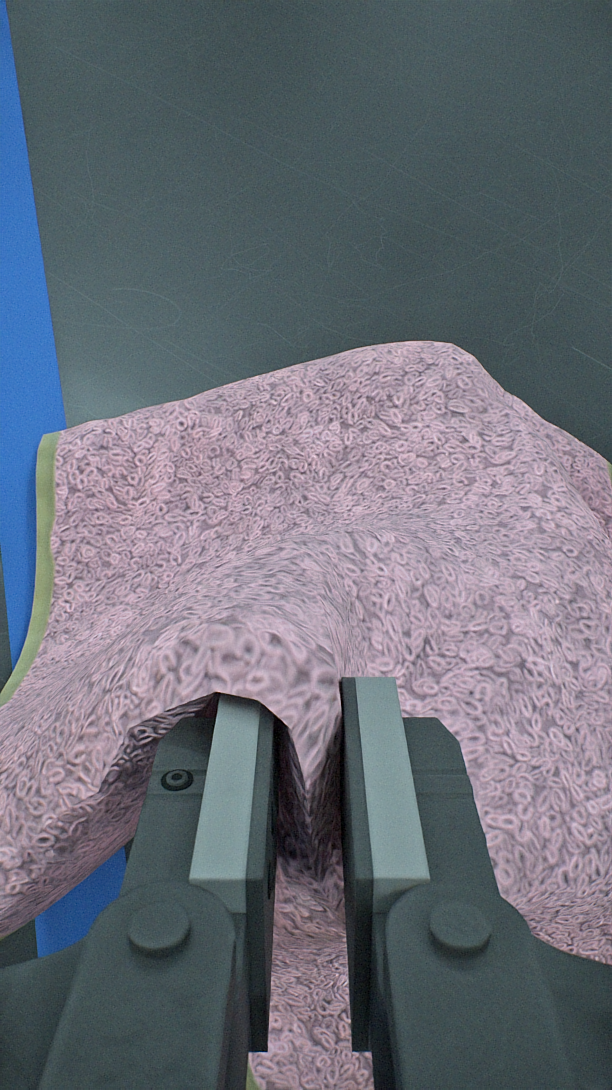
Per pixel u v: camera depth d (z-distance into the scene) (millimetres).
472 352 231
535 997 67
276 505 197
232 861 81
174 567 197
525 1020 65
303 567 128
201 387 231
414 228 250
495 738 132
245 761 94
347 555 139
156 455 209
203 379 232
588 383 225
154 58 284
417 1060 62
